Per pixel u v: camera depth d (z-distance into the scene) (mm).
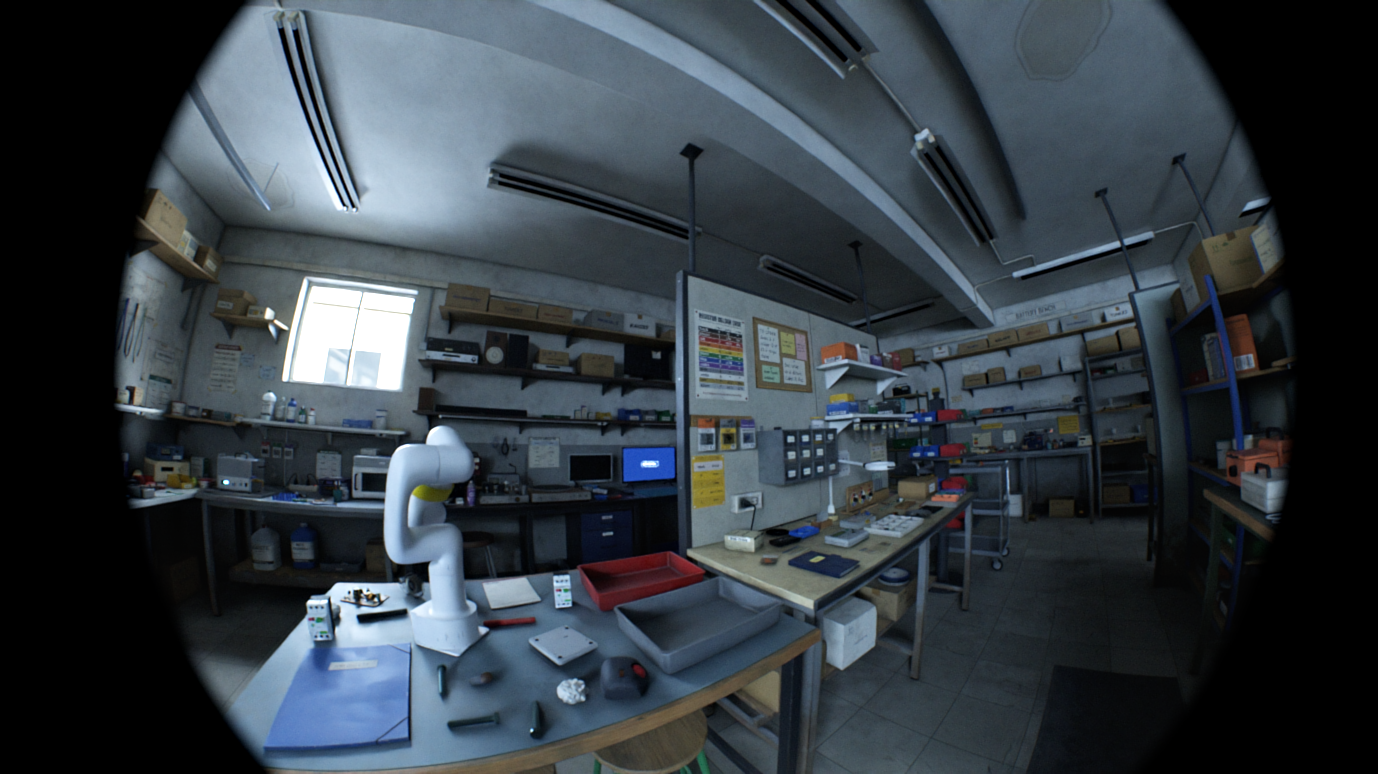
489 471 2487
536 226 2314
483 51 983
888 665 1332
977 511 2296
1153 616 850
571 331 2941
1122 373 2395
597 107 1388
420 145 1377
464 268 2585
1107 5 491
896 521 1420
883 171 1813
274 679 246
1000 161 1504
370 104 1032
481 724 356
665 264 3039
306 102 829
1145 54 570
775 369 1759
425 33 820
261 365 1497
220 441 1216
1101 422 2740
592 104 1367
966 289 3031
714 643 630
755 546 1240
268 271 1555
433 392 2198
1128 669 663
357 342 4344
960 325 4388
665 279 3339
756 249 2811
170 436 899
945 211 2121
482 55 999
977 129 1364
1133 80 720
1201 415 996
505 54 1024
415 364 2263
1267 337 524
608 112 1426
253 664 621
